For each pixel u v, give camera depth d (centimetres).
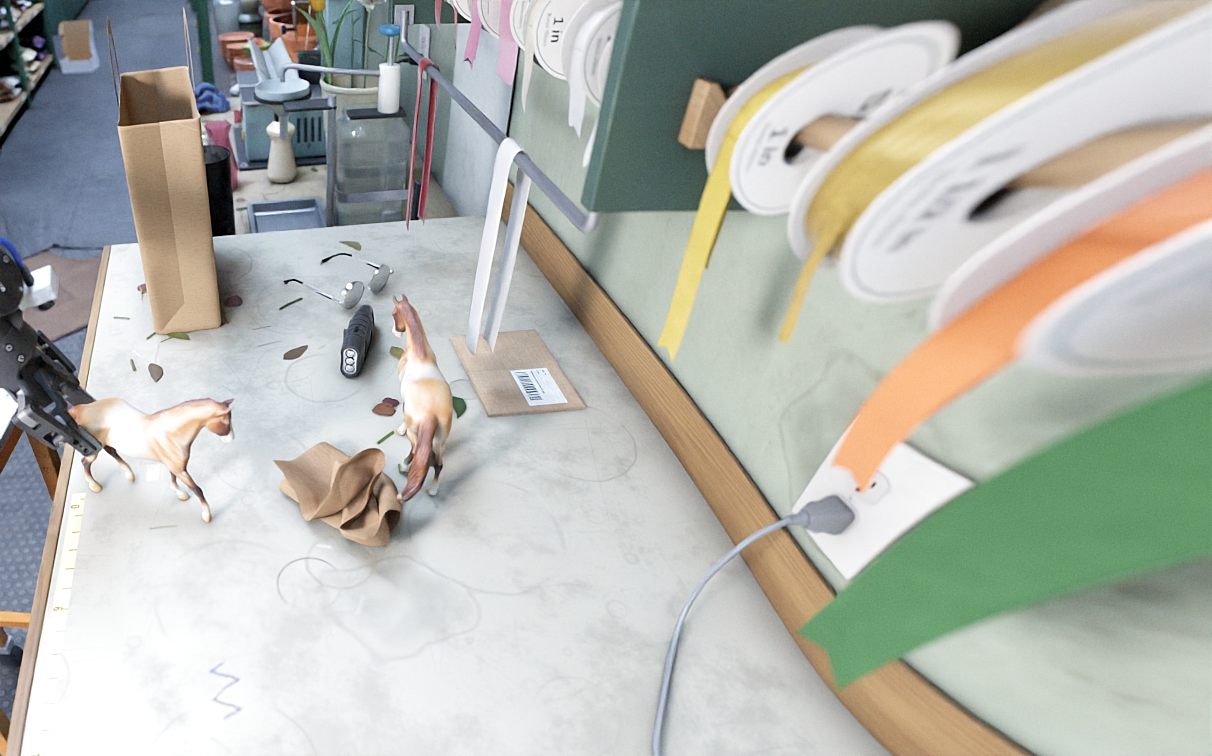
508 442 83.0
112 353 101.3
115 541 75.0
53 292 61.3
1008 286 29.2
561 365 93.5
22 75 483.3
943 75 32.1
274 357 98.4
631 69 43.9
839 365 54.8
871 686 53.9
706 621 63.6
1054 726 47.3
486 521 74.3
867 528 53.0
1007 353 29.2
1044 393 44.6
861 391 53.0
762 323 63.6
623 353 89.4
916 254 33.5
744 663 59.9
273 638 65.2
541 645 63.2
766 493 65.3
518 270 112.5
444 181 157.5
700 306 73.4
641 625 63.9
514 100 115.9
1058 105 29.8
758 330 64.3
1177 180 27.4
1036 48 31.8
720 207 43.1
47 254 322.6
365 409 89.0
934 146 31.2
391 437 84.8
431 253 118.1
